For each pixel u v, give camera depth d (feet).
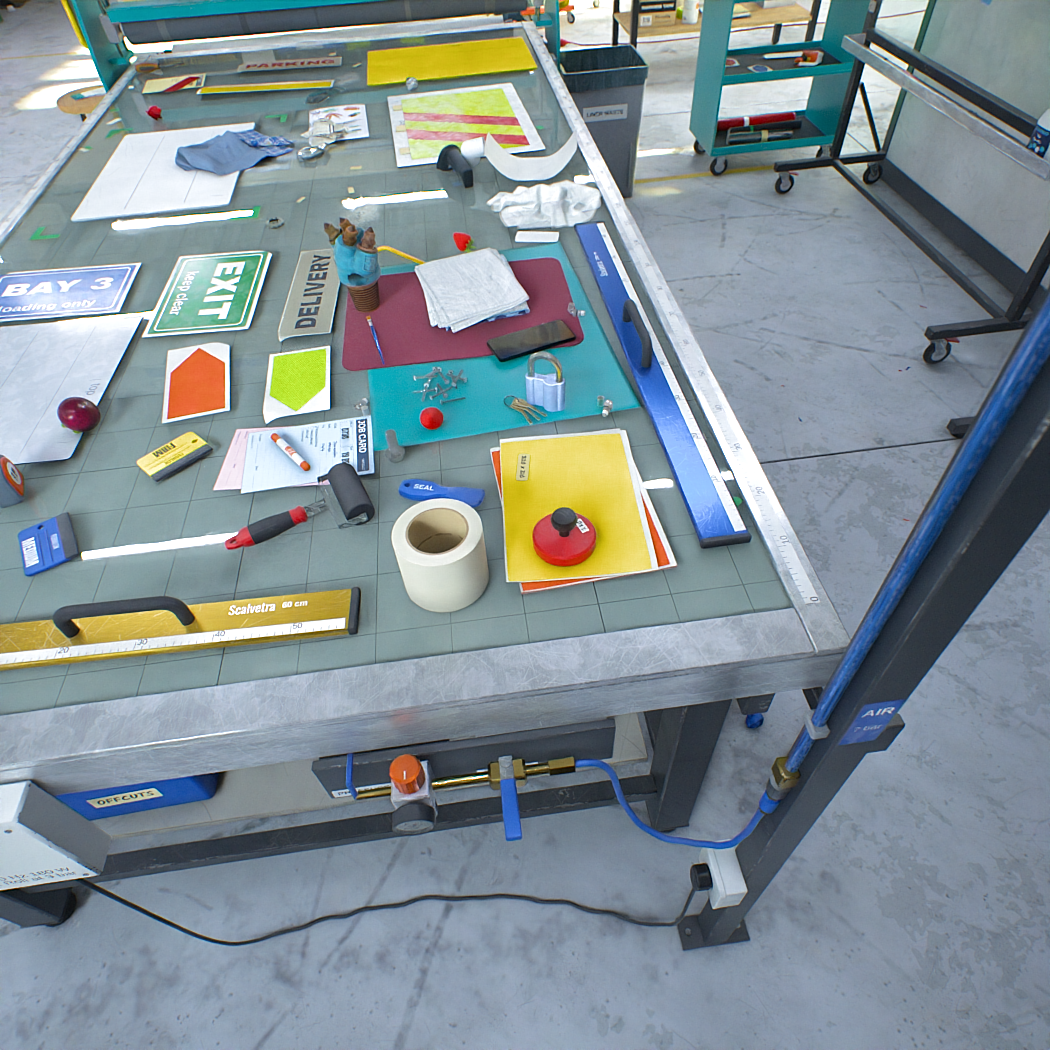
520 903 4.938
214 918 4.973
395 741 2.950
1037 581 6.548
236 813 4.673
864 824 5.182
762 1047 4.341
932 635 1.887
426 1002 4.578
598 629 2.992
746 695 3.047
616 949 4.724
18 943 4.934
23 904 4.550
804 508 7.297
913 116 11.390
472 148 5.932
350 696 2.799
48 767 2.735
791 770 2.679
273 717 2.755
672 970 4.629
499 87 7.674
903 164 11.780
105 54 8.710
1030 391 1.347
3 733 2.768
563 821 5.297
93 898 5.103
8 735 2.761
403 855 5.191
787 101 15.209
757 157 13.312
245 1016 4.578
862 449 7.851
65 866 3.024
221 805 4.714
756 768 5.497
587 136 6.639
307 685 2.842
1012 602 6.407
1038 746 5.511
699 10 16.758
